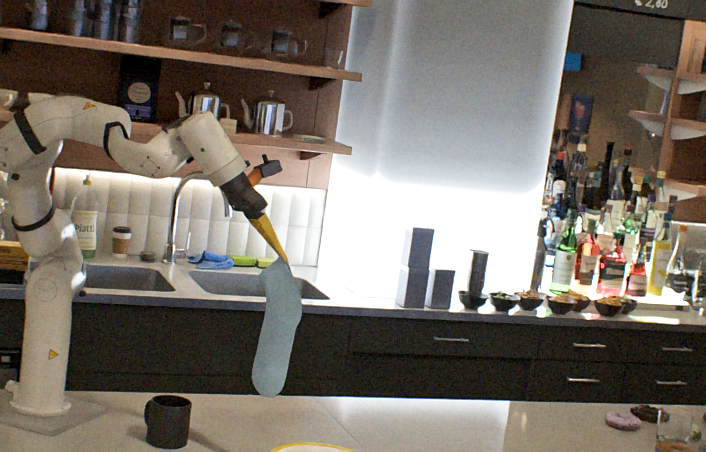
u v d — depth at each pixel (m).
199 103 4.171
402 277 4.158
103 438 2.507
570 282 4.568
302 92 4.491
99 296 3.752
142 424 2.624
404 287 4.138
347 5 4.432
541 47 4.287
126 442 2.502
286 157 4.515
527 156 4.344
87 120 2.378
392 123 4.146
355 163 4.351
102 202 4.323
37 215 2.509
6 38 3.848
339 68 4.523
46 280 2.509
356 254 4.274
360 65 4.380
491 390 4.344
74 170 4.270
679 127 5.008
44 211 2.518
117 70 4.249
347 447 2.655
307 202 4.585
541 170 4.374
